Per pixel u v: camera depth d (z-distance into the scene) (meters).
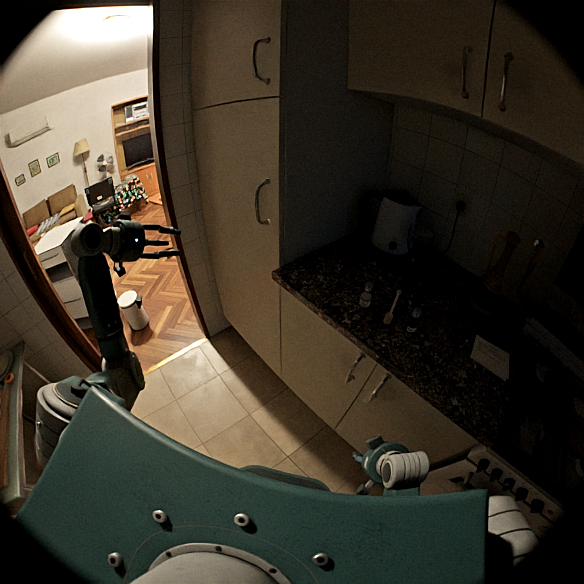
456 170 0.659
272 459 1.032
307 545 0.065
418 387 0.454
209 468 0.098
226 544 0.063
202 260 1.285
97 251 0.378
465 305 0.638
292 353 0.983
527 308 0.591
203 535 0.065
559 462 0.202
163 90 0.644
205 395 1.304
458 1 0.148
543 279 0.501
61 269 1.250
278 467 0.997
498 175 0.527
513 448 0.278
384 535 0.064
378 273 0.750
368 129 0.686
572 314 0.402
